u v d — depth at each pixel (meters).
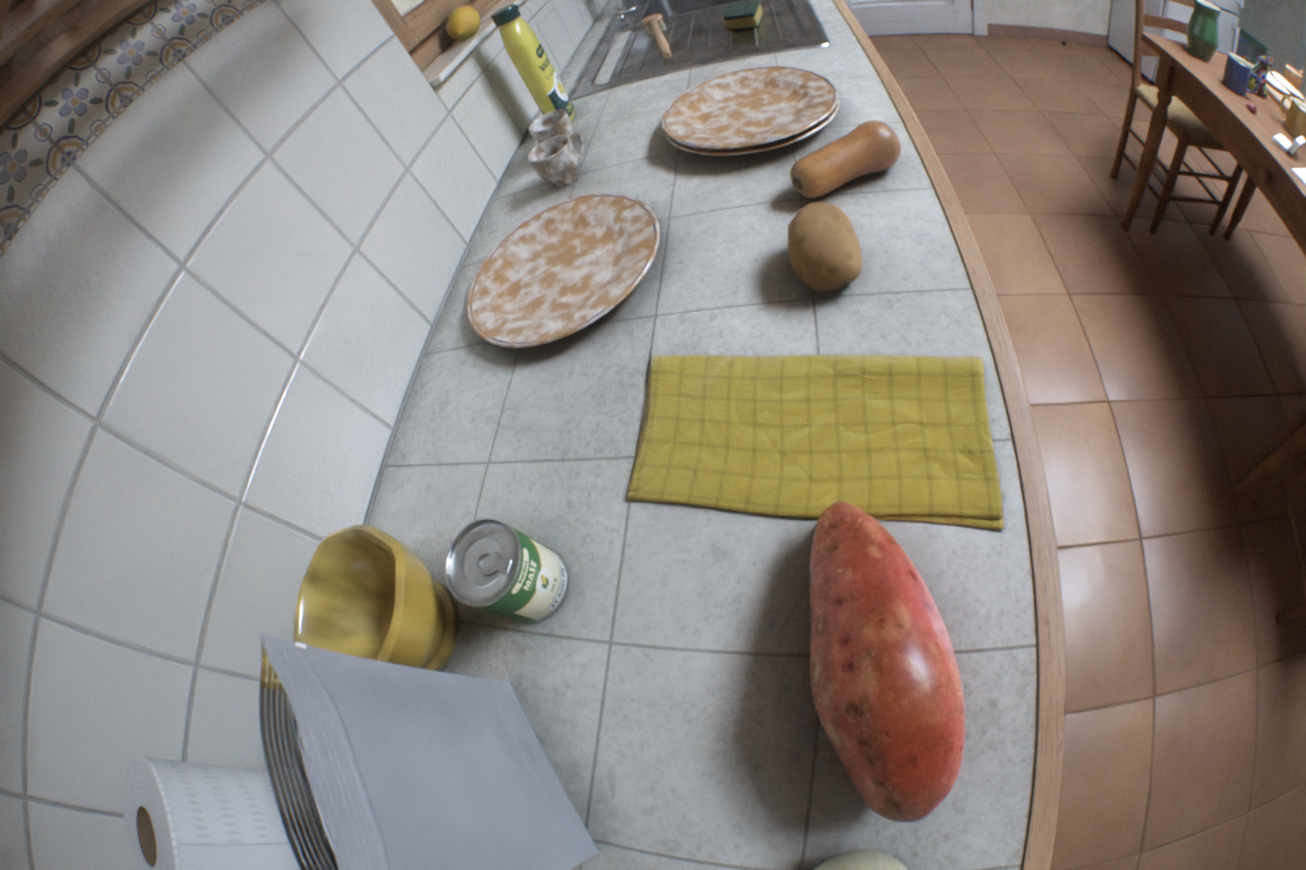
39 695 0.152
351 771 0.164
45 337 0.189
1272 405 0.778
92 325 0.227
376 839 0.147
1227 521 0.767
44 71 0.113
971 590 0.288
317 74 0.400
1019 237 1.377
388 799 0.170
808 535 0.346
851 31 0.674
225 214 0.334
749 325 0.446
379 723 0.203
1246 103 0.450
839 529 0.291
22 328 0.169
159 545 0.282
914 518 0.323
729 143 0.542
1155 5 1.055
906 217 0.444
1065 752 0.756
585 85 0.846
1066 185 1.395
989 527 0.299
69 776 0.151
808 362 0.406
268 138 0.362
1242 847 0.348
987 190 1.508
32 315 0.176
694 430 0.413
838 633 0.247
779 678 0.308
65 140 0.167
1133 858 0.534
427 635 0.344
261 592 0.371
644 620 0.358
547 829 0.257
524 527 0.429
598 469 0.430
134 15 0.183
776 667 0.312
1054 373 1.153
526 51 0.641
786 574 0.339
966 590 0.289
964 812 0.224
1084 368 1.121
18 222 0.148
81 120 0.175
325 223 0.447
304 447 0.432
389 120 0.515
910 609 0.235
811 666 0.258
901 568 0.259
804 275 0.414
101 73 0.175
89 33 0.136
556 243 0.594
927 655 0.213
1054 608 0.258
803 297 0.441
